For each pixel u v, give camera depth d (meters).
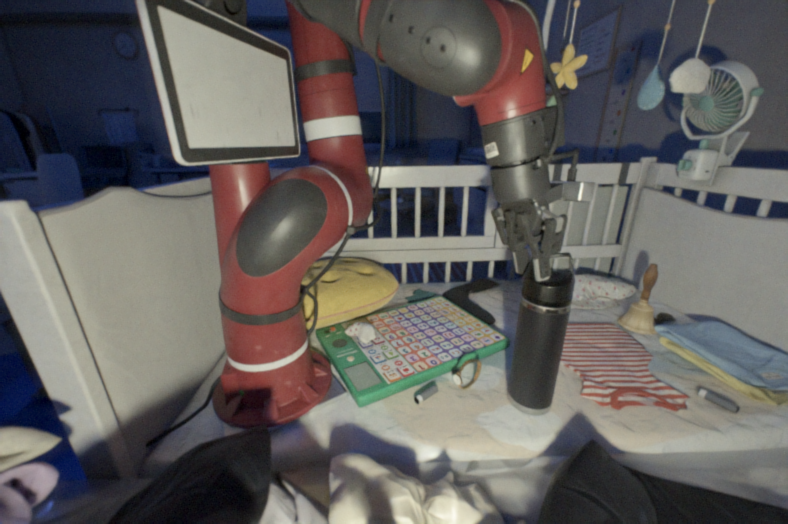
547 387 0.525
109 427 0.432
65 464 1.119
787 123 1.113
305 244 0.455
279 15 4.021
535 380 0.521
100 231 0.436
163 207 0.558
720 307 0.796
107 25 4.241
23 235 0.336
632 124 1.769
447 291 0.998
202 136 0.381
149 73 4.430
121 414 0.463
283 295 0.482
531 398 0.534
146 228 0.517
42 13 3.969
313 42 0.540
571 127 2.321
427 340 0.726
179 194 0.625
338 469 0.371
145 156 4.773
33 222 0.346
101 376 0.435
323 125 0.572
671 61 1.538
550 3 0.851
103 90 4.478
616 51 1.855
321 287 0.789
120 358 0.463
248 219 0.440
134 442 0.485
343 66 0.559
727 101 0.731
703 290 0.835
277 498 0.297
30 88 4.441
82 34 4.263
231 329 0.496
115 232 0.460
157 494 0.300
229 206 0.461
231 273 0.455
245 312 0.473
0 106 4.184
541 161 0.419
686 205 0.878
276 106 0.510
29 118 4.082
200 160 0.380
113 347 0.451
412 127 4.722
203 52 0.375
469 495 0.391
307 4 0.345
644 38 1.688
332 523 0.287
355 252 1.062
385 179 0.989
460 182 1.001
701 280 0.839
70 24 4.224
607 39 1.938
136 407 0.489
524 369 0.527
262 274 0.445
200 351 0.660
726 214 0.781
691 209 0.863
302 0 0.346
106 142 4.693
